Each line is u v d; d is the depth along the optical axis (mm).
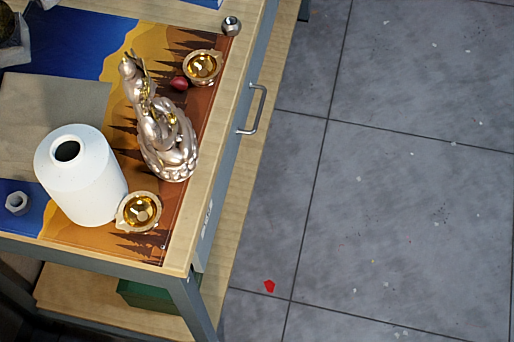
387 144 1900
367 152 1888
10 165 905
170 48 1005
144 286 1385
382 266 1717
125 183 866
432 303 1665
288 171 1863
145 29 1025
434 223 1774
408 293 1679
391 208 1799
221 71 982
